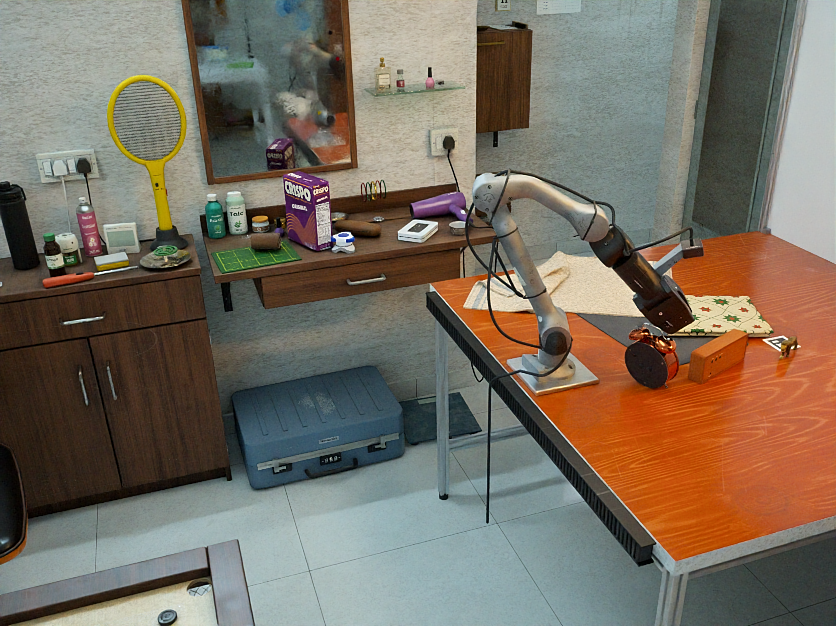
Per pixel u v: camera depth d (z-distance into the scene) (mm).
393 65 2624
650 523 1372
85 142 2422
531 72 3989
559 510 2558
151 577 1432
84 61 2330
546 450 1636
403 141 2743
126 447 2538
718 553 1317
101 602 1409
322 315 2919
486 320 2085
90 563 2397
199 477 2728
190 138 2514
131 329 2396
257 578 2324
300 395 2863
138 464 2577
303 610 2211
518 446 2875
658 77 4229
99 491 2572
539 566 2339
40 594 1402
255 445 2597
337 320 2948
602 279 2292
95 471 2538
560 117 4143
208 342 2480
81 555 2428
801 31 2337
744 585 2253
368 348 3040
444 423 2496
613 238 1655
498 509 2570
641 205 4534
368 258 2440
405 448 2881
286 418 2731
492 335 2008
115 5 2297
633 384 1781
